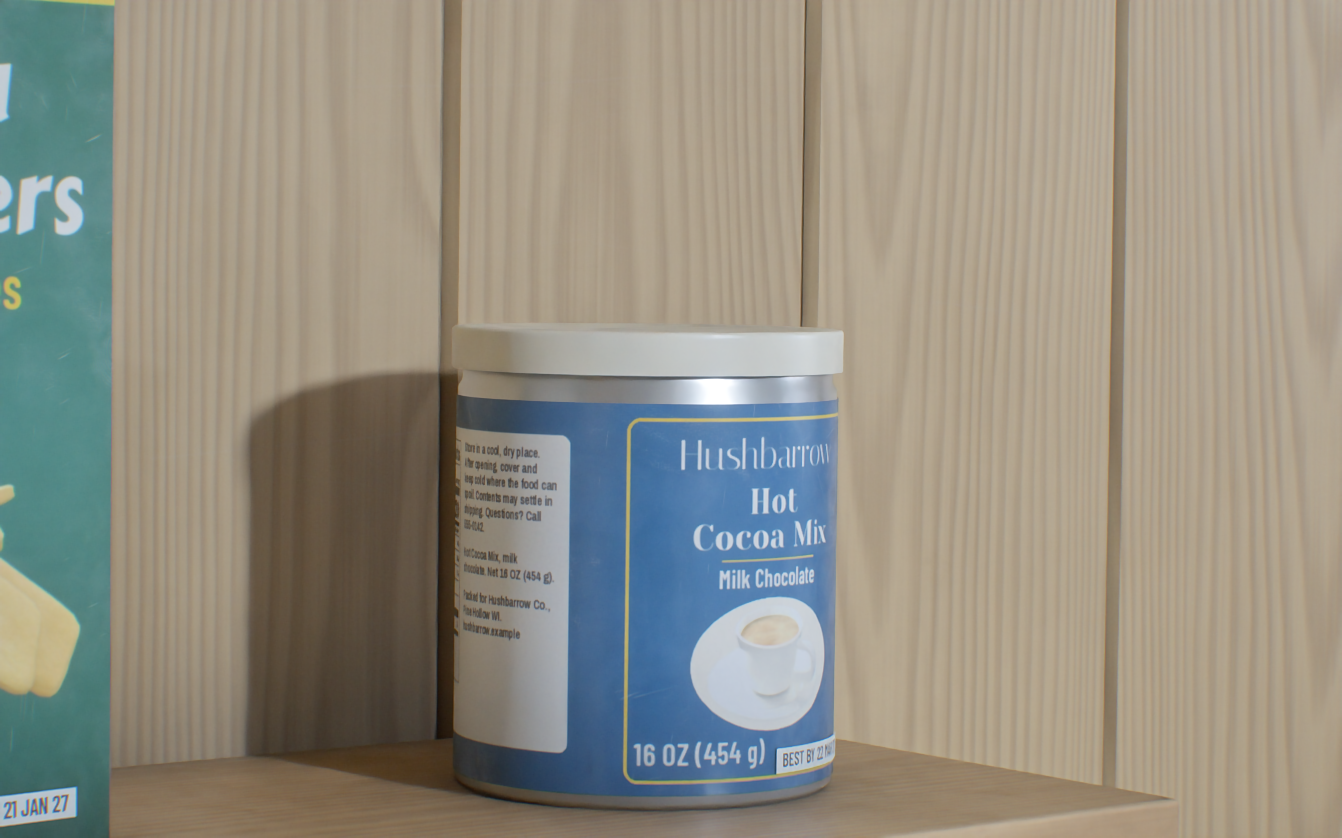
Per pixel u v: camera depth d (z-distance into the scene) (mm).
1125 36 1181
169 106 957
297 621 989
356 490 999
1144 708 1197
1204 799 1218
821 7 1097
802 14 1093
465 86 1017
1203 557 1212
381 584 1006
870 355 1115
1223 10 1208
